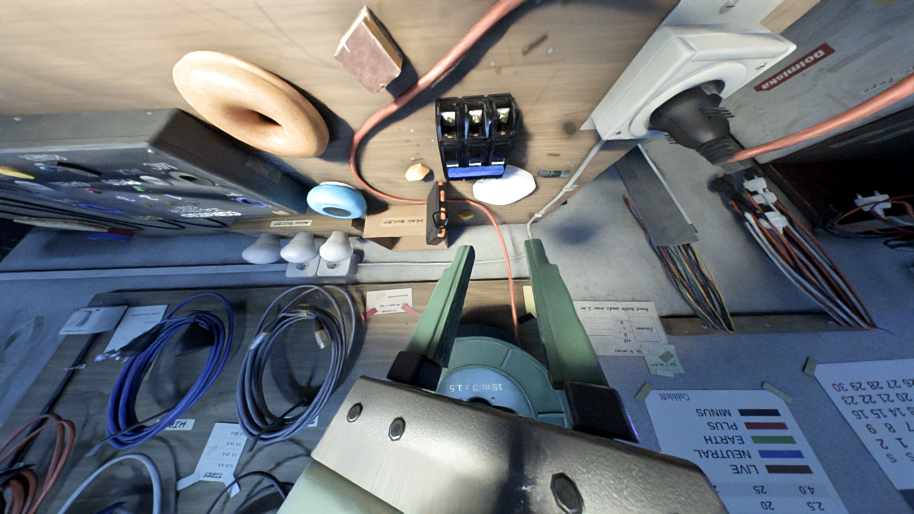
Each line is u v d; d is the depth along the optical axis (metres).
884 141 0.492
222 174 0.193
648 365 0.393
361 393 0.052
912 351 0.393
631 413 0.365
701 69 0.116
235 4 0.107
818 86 0.483
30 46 0.122
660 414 0.362
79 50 0.124
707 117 0.120
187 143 0.169
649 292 0.454
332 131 0.196
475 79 0.150
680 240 0.222
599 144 0.219
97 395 0.384
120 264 0.520
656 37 0.123
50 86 0.145
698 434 0.349
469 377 0.272
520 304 0.434
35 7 0.105
